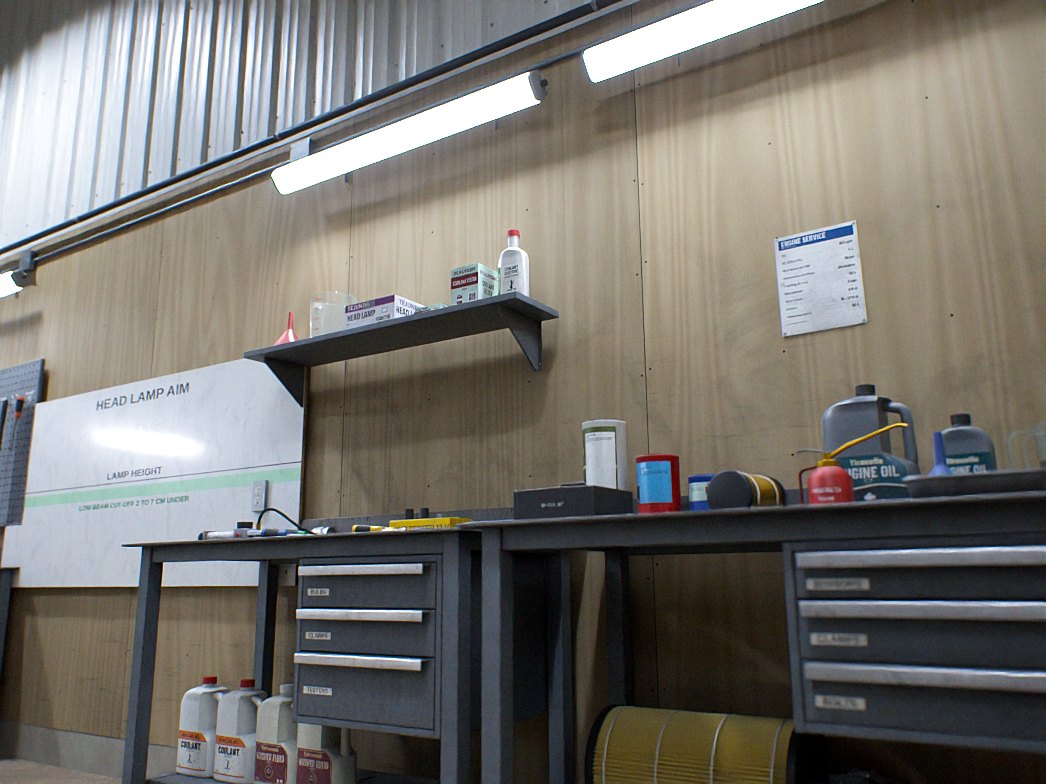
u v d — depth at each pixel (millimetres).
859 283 2230
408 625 2128
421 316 2707
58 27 5092
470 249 2988
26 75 5217
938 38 2231
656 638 2368
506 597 1890
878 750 2019
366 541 2258
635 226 2636
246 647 3257
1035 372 1977
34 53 5209
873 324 2195
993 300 2052
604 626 2460
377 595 2200
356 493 3083
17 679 4081
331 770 2389
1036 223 2030
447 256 3041
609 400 2580
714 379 2407
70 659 3872
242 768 2575
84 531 3918
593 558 2517
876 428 1943
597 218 2718
